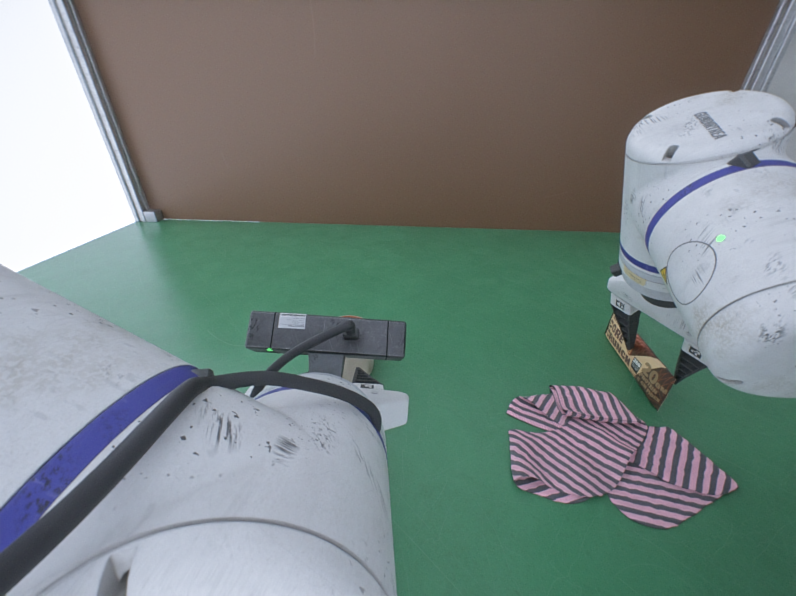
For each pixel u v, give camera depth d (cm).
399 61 93.2
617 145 100.5
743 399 49.9
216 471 9.9
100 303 71.1
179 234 107.4
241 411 12.3
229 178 112.2
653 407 48.4
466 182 108.4
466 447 42.5
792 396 20.7
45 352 10.2
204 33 92.6
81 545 7.9
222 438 10.8
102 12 91.6
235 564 7.3
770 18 84.2
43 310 11.5
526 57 91.1
